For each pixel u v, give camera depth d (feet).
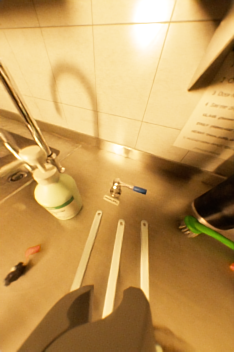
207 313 0.519
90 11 0.746
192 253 0.700
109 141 1.454
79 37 0.868
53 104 1.481
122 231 0.742
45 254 0.632
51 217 0.794
